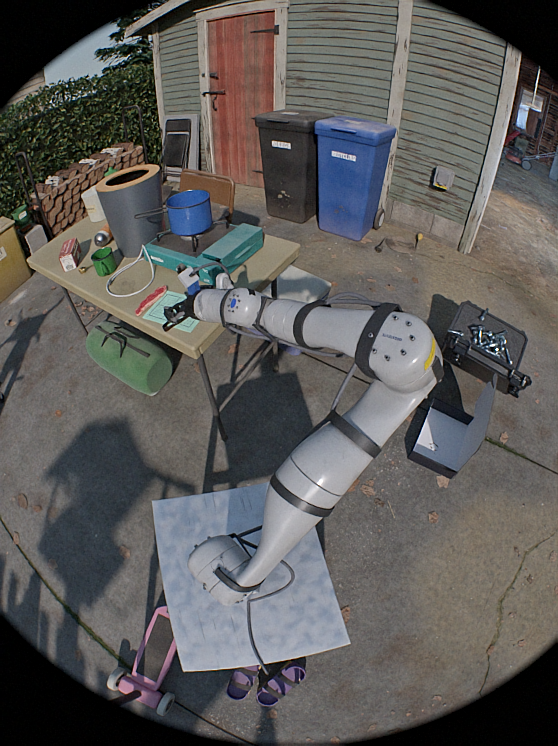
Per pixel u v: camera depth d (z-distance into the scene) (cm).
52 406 154.5
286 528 40.5
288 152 222.0
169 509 77.9
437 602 101.5
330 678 83.2
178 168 336.0
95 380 167.1
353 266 235.4
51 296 215.3
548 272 258.2
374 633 95.4
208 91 258.3
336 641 57.7
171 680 78.4
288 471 42.2
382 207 272.3
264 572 41.6
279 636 58.6
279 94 234.2
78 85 202.6
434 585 106.6
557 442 145.5
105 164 252.3
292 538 41.1
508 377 126.3
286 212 268.7
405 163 233.8
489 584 103.3
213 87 254.2
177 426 152.4
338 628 59.9
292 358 180.1
